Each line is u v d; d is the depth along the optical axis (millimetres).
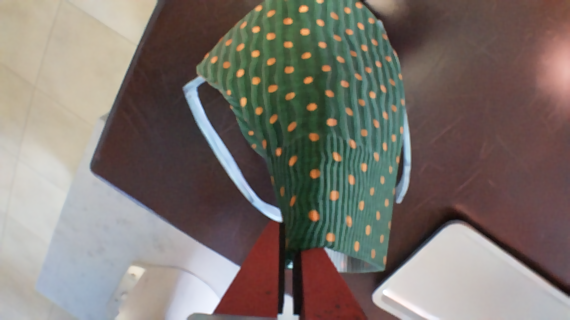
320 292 101
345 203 129
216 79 177
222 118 278
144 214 549
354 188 135
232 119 277
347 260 174
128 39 1370
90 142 511
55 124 1588
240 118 271
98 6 1332
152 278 571
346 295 101
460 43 229
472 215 278
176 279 571
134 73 274
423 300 317
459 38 228
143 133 294
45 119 1586
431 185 274
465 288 305
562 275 288
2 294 2252
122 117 291
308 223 118
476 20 222
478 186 268
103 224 573
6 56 1483
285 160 137
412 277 308
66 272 642
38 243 1945
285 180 134
